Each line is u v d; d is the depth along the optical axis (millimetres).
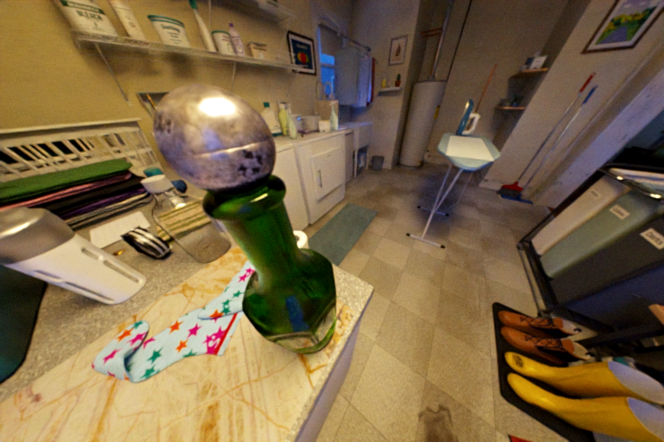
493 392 701
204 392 156
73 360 178
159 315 219
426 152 2868
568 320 911
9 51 615
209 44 957
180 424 138
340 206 2079
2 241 142
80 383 161
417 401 696
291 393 154
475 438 602
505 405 666
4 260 149
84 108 802
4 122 653
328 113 1810
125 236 267
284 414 143
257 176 57
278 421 139
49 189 348
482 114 2505
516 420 630
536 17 1765
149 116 1003
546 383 691
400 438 616
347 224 1766
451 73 2446
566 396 661
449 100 2644
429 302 1056
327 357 177
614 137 1353
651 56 1144
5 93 636
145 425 138
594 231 813
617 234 718
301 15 1568
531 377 716
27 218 156
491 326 917
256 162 53
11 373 169
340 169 1758
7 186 367
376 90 2482
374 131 2878
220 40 1033
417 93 2346
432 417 655
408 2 1766
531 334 861
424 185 2486
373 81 2265
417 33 1969
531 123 1751
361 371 793
